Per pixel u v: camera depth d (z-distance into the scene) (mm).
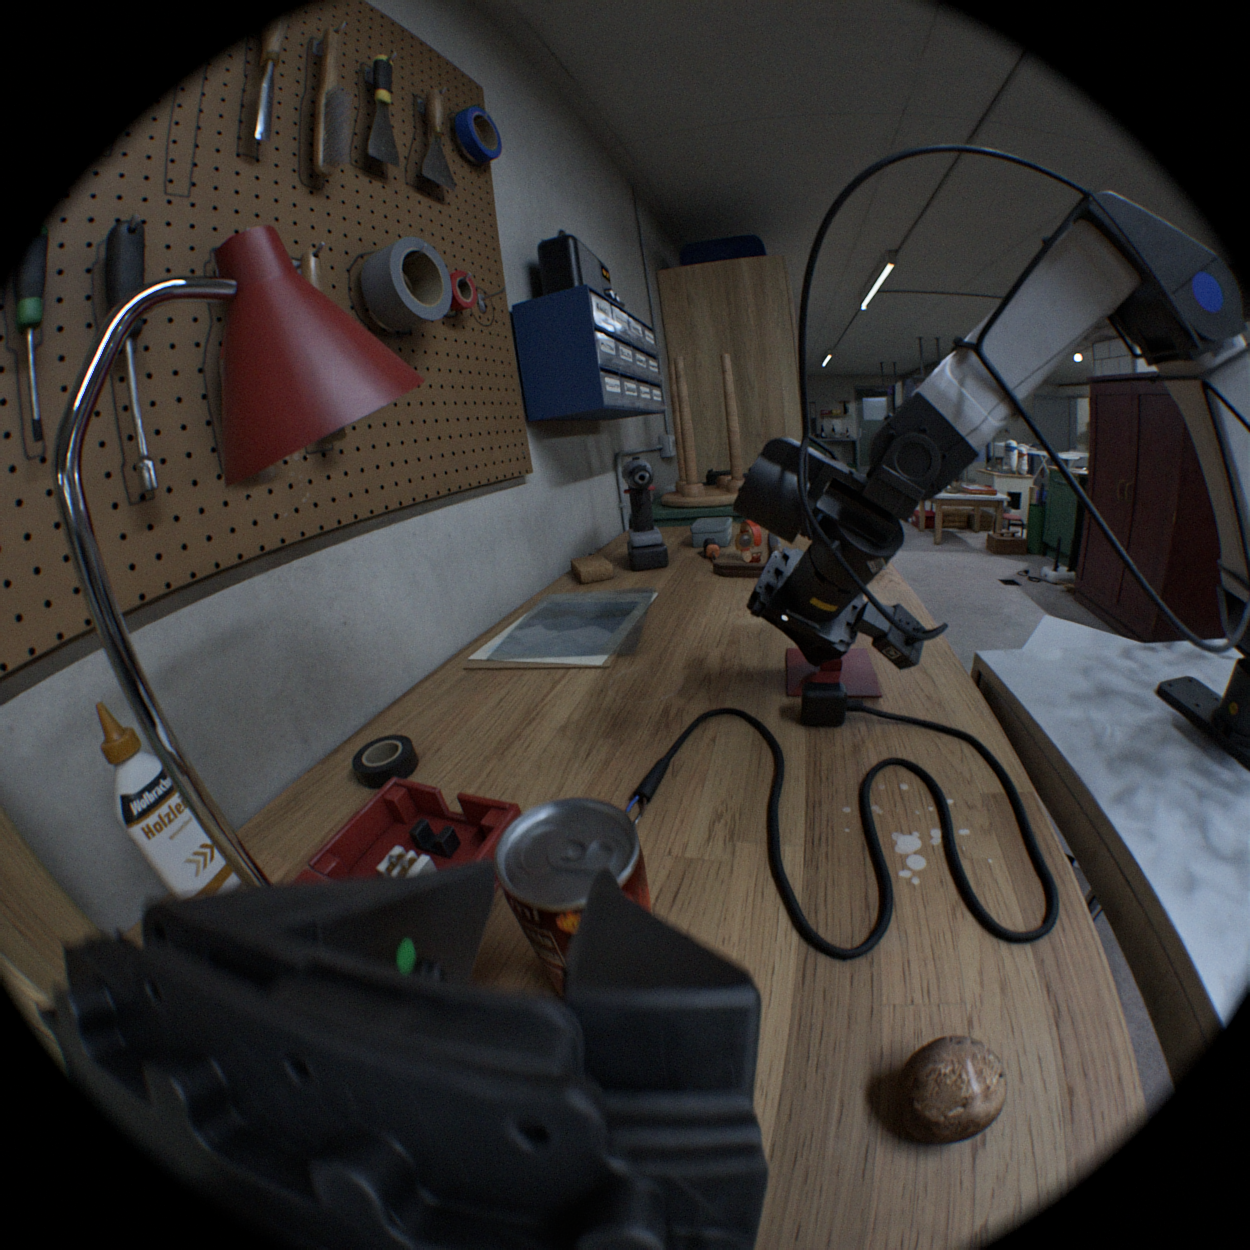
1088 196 116
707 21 526
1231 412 120
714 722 425
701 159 1245
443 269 469
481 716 485
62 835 183
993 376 200
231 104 177
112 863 219
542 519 934
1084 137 553
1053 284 170
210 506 309
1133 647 369
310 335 161
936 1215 68
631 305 1448
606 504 1262
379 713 513
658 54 661
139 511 246
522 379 809
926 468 252
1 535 140
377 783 379
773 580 403
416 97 390
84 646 220
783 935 221
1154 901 142
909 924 207
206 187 207
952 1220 63
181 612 306
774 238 2032
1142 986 127
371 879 76
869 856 258
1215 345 117
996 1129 92
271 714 397
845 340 4962
